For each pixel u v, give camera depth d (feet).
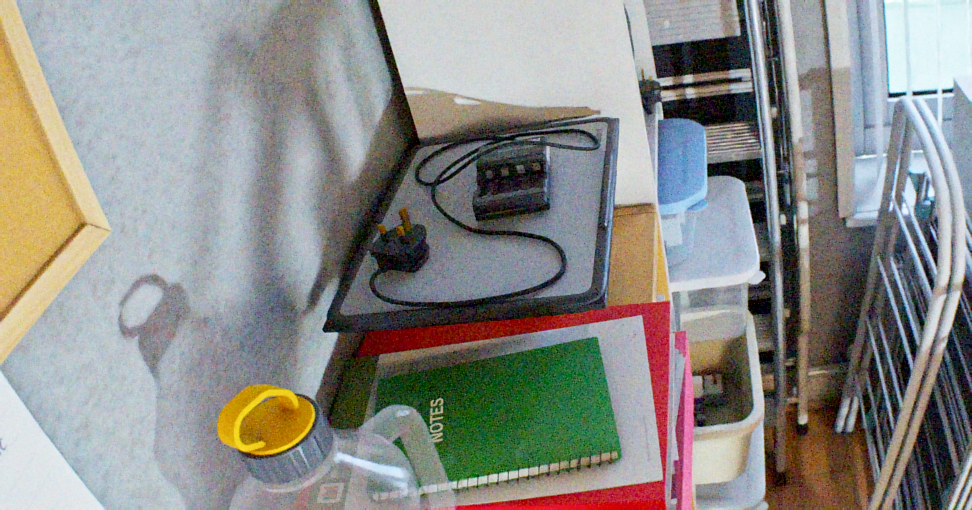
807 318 5.710
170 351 1.878
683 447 3.115
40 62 1.507
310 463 1.496
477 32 3.194
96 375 1.611
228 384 2.101
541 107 3.327
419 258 2.616
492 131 3.423
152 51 1.896
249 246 2.279
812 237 6.018
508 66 3.252
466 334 2.783
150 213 1.857
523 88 3.294
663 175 3.938
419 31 3.230
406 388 2.549
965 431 4.314
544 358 2.524
